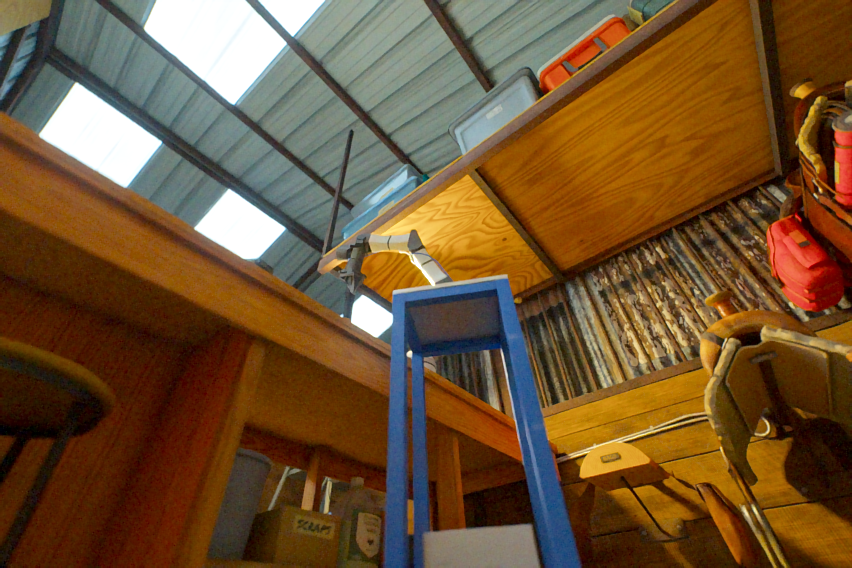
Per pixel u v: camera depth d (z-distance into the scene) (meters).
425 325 1.356
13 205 0.722
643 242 2.621
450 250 2.651
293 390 1.586
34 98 4.238
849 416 1.442
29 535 0.873
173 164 4.959
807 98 1.617
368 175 4.619
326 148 4.414
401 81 3.508
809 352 1.194
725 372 1.279
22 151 0.776
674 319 2.278
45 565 0.871
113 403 0.826
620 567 1.783
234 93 4.019
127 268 0.831
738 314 1.387
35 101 4.251
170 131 4.689
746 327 1.351
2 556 0.599
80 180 0.829
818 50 1.799
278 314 1.096
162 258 0.903
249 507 0.984
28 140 0.776
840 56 1.821
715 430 1.224
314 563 1.019
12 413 0.819
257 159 4.797
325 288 6.648
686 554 1.665
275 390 1.580
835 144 1.240
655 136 2.086
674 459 1.865
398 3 2.970
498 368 2.862
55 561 0.886
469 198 2.341
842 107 1.428
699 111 1.993
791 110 2.005
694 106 1.973
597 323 2.573
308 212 5.559
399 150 4.159
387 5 3.012
